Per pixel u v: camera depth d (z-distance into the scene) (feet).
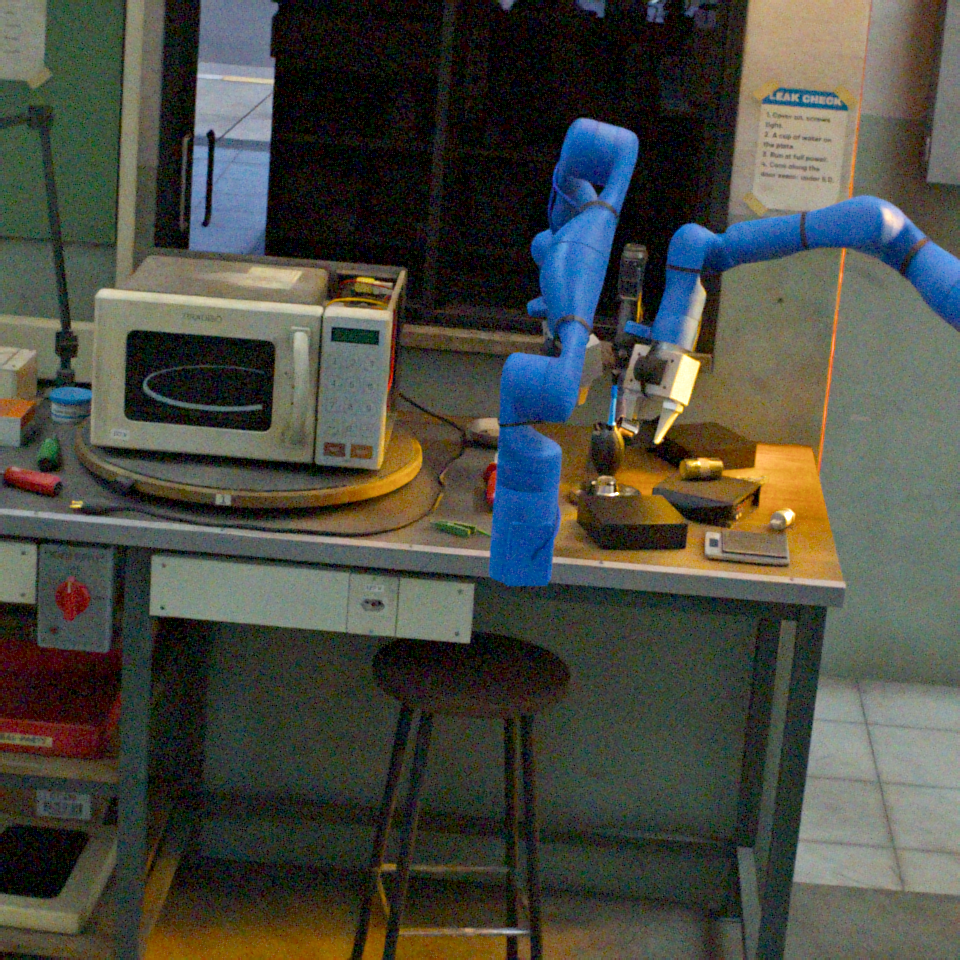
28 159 14.792
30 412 14.082
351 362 13.133
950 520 19.373
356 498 13.255
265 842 16.042
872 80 18.435
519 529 12.375
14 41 14.589
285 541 12.831
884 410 19.150
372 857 14.522
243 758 15.882
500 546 12.458
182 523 12.933
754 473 14.496
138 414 13.294
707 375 15.015
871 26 18.321
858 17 14.360
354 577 12.917
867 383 19.096
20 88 14.672
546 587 12.954
